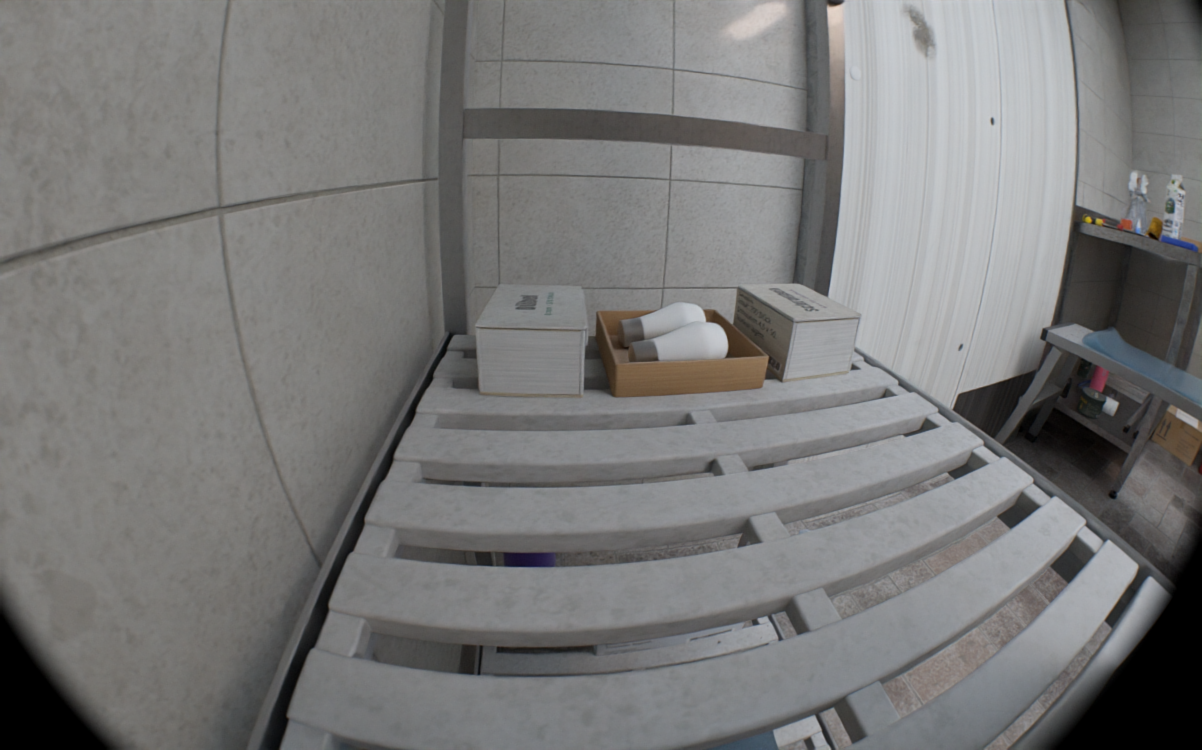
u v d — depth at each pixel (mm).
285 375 172
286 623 124
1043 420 899
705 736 81
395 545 177
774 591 143
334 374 225
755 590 145
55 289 51
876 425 265
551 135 407
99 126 62
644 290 792
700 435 271
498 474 242
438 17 413
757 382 330
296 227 186
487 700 96
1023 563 106
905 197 727
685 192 755
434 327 475
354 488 233
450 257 422
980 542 639
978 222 761
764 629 451
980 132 707
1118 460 625
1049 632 61
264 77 143
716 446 257
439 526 183
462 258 424
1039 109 706
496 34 662
